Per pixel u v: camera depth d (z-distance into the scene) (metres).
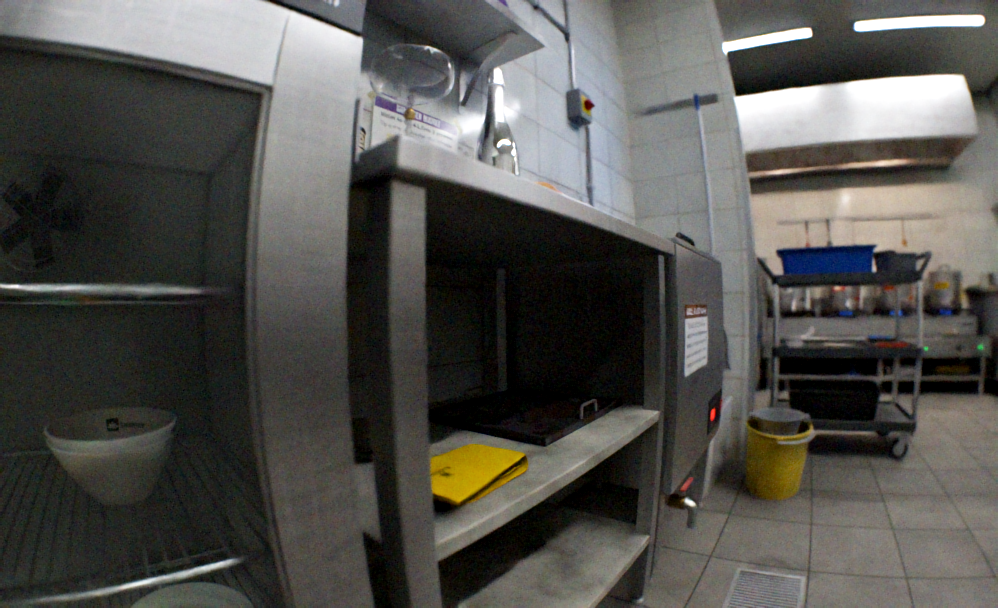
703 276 1.094
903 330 2.543
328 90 0.292
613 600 0.875
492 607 0.613
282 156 0.266
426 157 0.327
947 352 2.072
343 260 0.310
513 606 0.616
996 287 1.773
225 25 0.218
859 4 1.760
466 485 0.434
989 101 2.005
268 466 0.253
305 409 0.280
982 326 2.064
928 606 0.504
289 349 0.273
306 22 0.269
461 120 1.112
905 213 2.776
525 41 1.034
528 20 1.392
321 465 0.287
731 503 1.324
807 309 3.181
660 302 0.840
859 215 3.082
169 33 0.187
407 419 0.334
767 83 3.106
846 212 3.173
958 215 2.415
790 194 3.526
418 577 0.331
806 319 3.113
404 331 0.335
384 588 0.653
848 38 2.158
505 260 0.944
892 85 2.119
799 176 3.400
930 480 1.070
